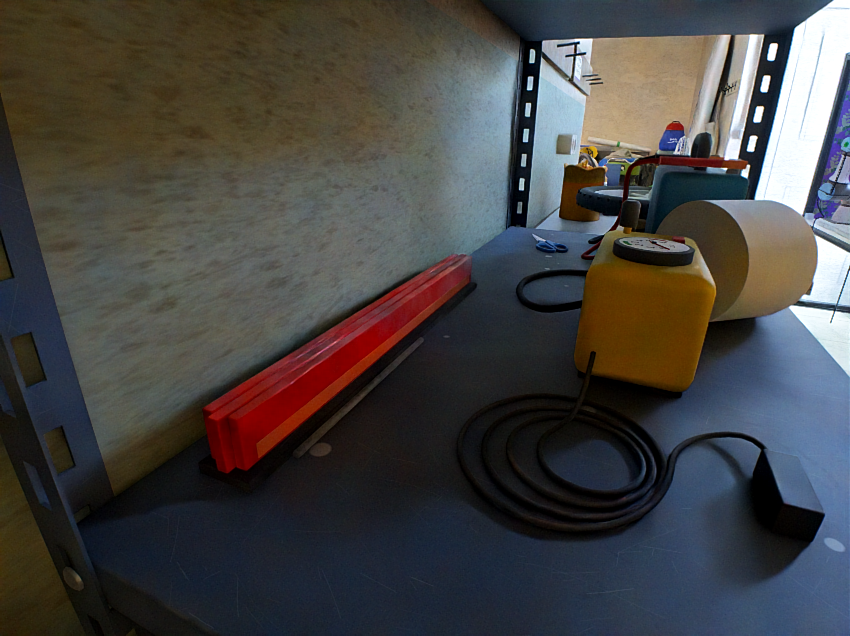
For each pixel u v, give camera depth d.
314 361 0.307
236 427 0.244
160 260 0.259
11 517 0.205
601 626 0.184
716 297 0.464
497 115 0.820
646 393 0.359
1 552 0.203
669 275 0.321
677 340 0.329
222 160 0.287
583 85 1.743
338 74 0.381
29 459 0.188
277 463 0.269
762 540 0.225
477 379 0.377
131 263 0.243
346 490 0.256
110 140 0.222
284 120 0.332
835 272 3.249
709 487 0.261
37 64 0.187
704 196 0.611
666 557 0.216
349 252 0.443
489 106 0.769
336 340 0.339
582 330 0.359
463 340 0.448
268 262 0.342
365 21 0.403
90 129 0.212
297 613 0.188
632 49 6.080
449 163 0.644
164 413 0.278
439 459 0.283
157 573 0.203
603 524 0.229
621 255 0.354
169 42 0.240
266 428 0.265
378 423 0.317
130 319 0.248
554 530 0.232
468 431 0.310
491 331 0.470
